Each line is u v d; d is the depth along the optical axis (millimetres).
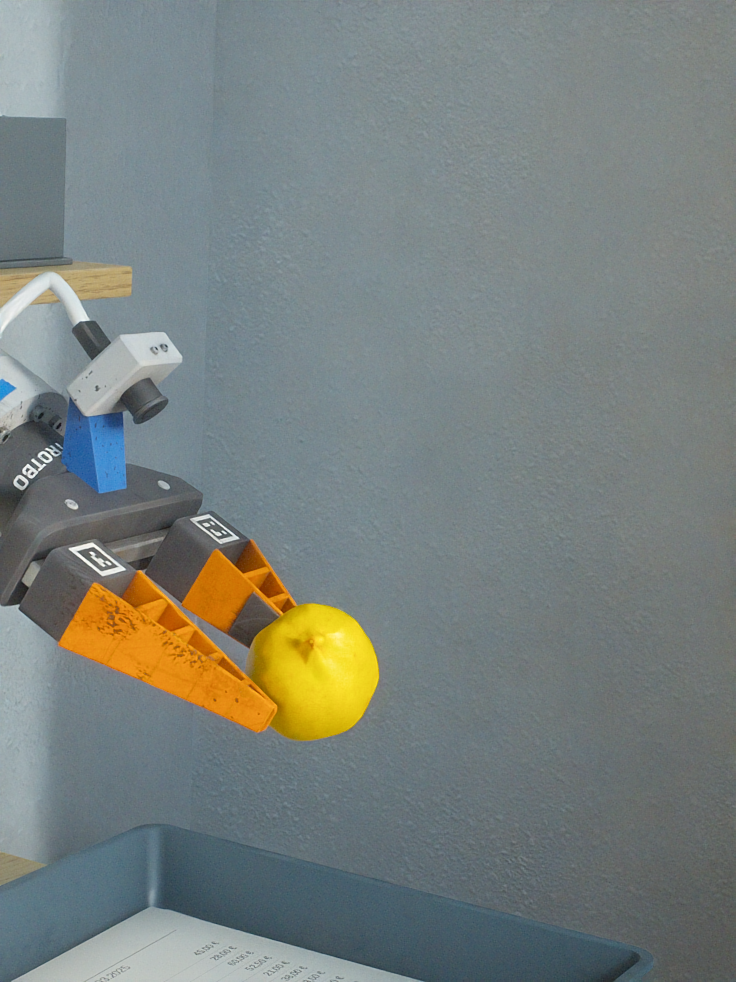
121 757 1632
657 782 1499
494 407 1528
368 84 1547
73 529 821
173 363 858
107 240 1531
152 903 1262
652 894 1513
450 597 1568
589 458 1494
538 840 1557
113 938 1205
